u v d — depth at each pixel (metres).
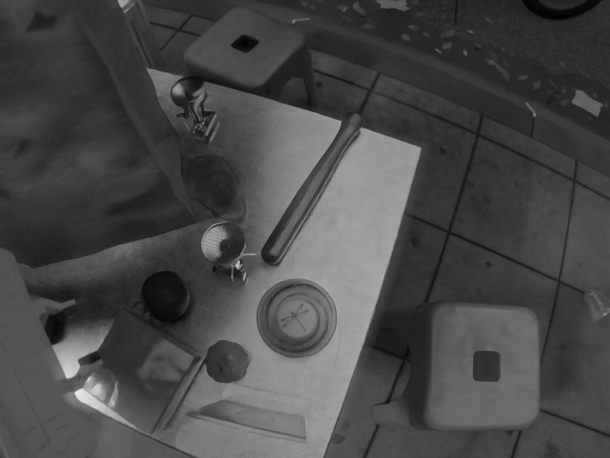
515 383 0.671
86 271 0.483
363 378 0.976
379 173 0.555
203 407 0.331
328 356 0.465
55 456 0.255
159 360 0.406
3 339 0.259
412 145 0.575
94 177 0.346
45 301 0.309
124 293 0.477
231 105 0.584
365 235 0.521
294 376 0.455
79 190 0.352
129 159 0.340
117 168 0.343
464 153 1.228
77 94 0.246
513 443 0.926
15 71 0.208
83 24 0.212
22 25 0.189
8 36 0.190
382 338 1.017
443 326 0.704
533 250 1.124
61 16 0.194
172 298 0.424
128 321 0.418
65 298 0.468
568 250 1.130
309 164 0.554
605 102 1.523
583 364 1.007
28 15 0.186
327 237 0.518
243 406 0.413
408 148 0.572
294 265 0.502
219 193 0.531
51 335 0.450
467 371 0.678
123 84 0.352
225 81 0.888
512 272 1.096
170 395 0.394
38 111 0.245
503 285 1.081
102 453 0.866
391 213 0.534
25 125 0.251
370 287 0.497
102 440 0.877
